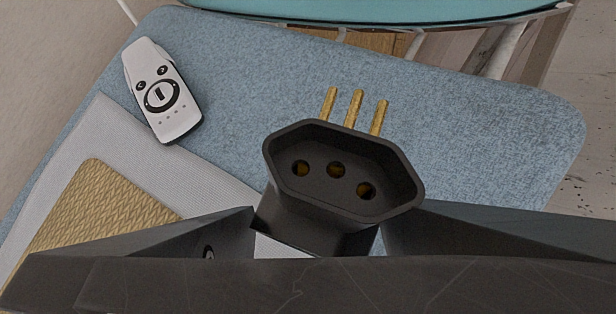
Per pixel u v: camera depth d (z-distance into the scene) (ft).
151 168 0.829
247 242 0.370
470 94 0.570
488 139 0.532
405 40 2.033
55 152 1.019
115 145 0.914
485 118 0.545
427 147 0.570
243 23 0.890
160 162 0.824
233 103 0.802
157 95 0.824
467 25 0.655
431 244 0.192
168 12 1.051
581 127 0.496
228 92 0.821
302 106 0.717
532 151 0.501
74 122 1.040
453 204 0.216
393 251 0.299
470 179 0.521
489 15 0.631
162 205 0.765
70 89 1.526
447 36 3.306
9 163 1.446
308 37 0.783
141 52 0.944
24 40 1.259
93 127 0.983
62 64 1.436
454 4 0.632
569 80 0.748
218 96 0.830
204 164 0.766
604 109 0.706
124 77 1.017
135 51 0.958
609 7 0.779
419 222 0.211
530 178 0.489
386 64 0.665
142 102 0.858
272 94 0.763
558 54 0.777
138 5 1.597
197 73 0.891
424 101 0.602
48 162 1.016
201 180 0.753
